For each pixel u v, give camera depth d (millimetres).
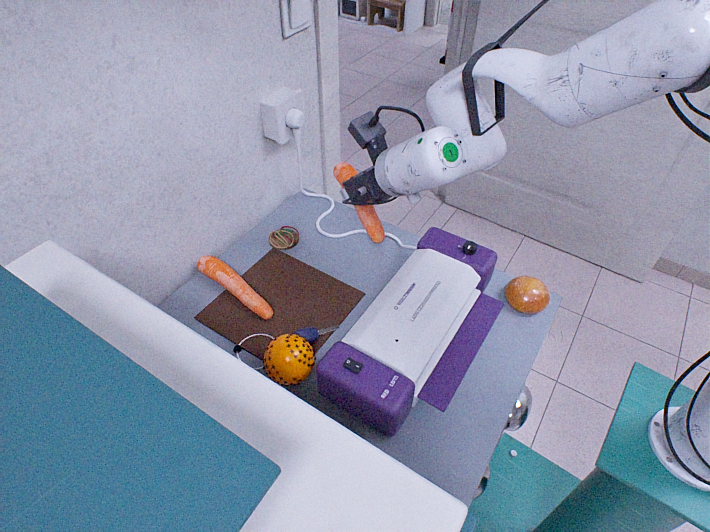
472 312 799
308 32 924
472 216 2162
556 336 1692
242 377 423
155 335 455
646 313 1771
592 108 492
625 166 1642
